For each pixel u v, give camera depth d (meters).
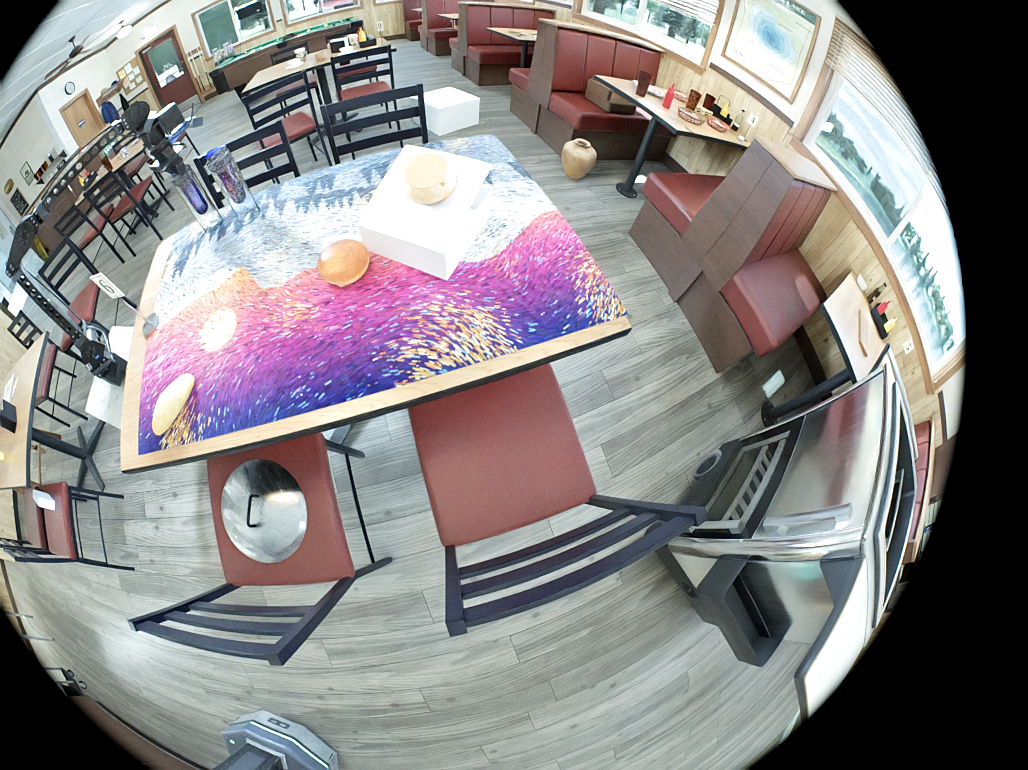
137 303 1.591
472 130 2.271
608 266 1.590
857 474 0.212
